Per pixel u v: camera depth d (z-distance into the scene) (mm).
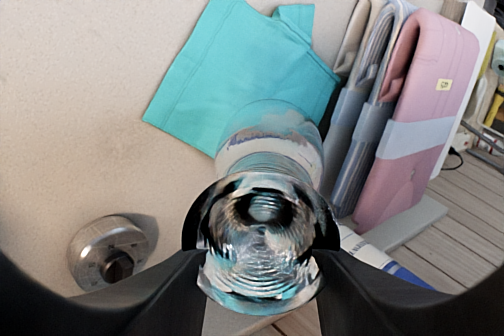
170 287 86
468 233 816
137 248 350
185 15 301
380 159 432
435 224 815
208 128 369
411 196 564
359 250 370
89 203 322
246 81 365
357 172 476
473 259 713
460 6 574
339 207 490
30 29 227
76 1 239
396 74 424
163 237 404
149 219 379
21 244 292
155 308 74
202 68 333
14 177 265
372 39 425
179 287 94
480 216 925
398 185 494
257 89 369
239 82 364
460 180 1144
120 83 292
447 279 628
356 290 81
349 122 477
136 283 84
